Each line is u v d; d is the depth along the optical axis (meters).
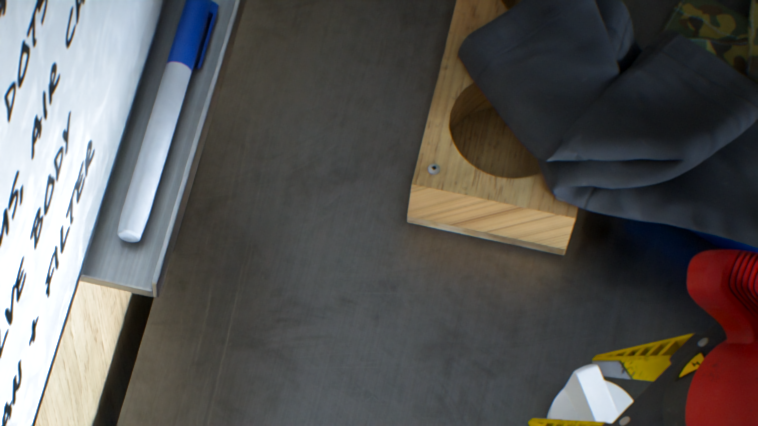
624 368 1.056
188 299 1.111
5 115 0.693
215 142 1.150
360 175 1.140
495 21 1.110
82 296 0.978
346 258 1.120
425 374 1.091
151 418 1.084
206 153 1.147
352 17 1.182
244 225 1.129
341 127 1.153
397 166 1.142
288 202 1.134
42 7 0.711
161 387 1.091
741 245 1.085
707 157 1.070
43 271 0.810
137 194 0.897
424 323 1.103
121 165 0.917
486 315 1.104
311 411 1.084
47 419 0.961
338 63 1.169
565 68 1.094
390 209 1.131
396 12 1.183
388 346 1.098
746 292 0.903
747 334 0.907
